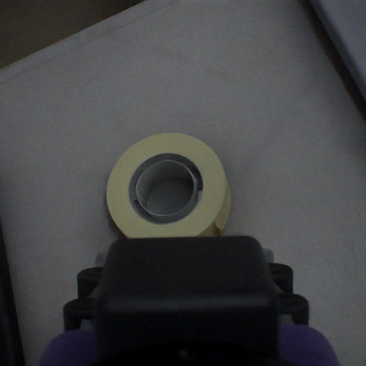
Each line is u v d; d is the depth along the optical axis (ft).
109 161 1.277
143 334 0.438
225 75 1.297
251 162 1.230
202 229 1.135
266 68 1.288
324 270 1.144
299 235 1.171
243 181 1.220
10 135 1.331
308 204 1.187
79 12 4.427
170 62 1.327
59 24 4.421
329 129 1.227
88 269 0.807
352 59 1.193
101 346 0.442
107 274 0.472
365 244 1.147
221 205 1.144
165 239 0.535
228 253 0.502
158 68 1.327
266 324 0.438
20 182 1.293
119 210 1.171
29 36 4.429
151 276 0.464
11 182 1.296
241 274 0.464
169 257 0.497
